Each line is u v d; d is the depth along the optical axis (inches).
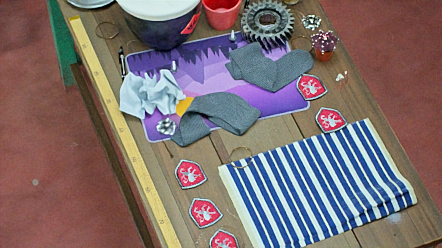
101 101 133.82
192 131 130.82
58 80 173.02
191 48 137.47
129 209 155.04
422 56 174.38
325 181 127.69
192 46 137.62
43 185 163.62
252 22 136.85
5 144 167.27
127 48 137.71
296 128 131.53
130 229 159.78
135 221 154.01
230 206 126.37
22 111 170.21
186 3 129.56
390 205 125.16
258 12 138.25
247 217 125.45
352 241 123.96
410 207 125.99
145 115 132.60
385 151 129.54
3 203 162.20
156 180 128.21
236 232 124.70
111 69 136.15
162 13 129.05
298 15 139.93
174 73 135.61
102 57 137.08
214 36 138.35
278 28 136.55
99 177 164.18
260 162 129.07
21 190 163.25
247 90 134.21
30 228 160.08
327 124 131.23
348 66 135.90
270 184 127.58
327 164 128.81
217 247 123.58
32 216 161.06
